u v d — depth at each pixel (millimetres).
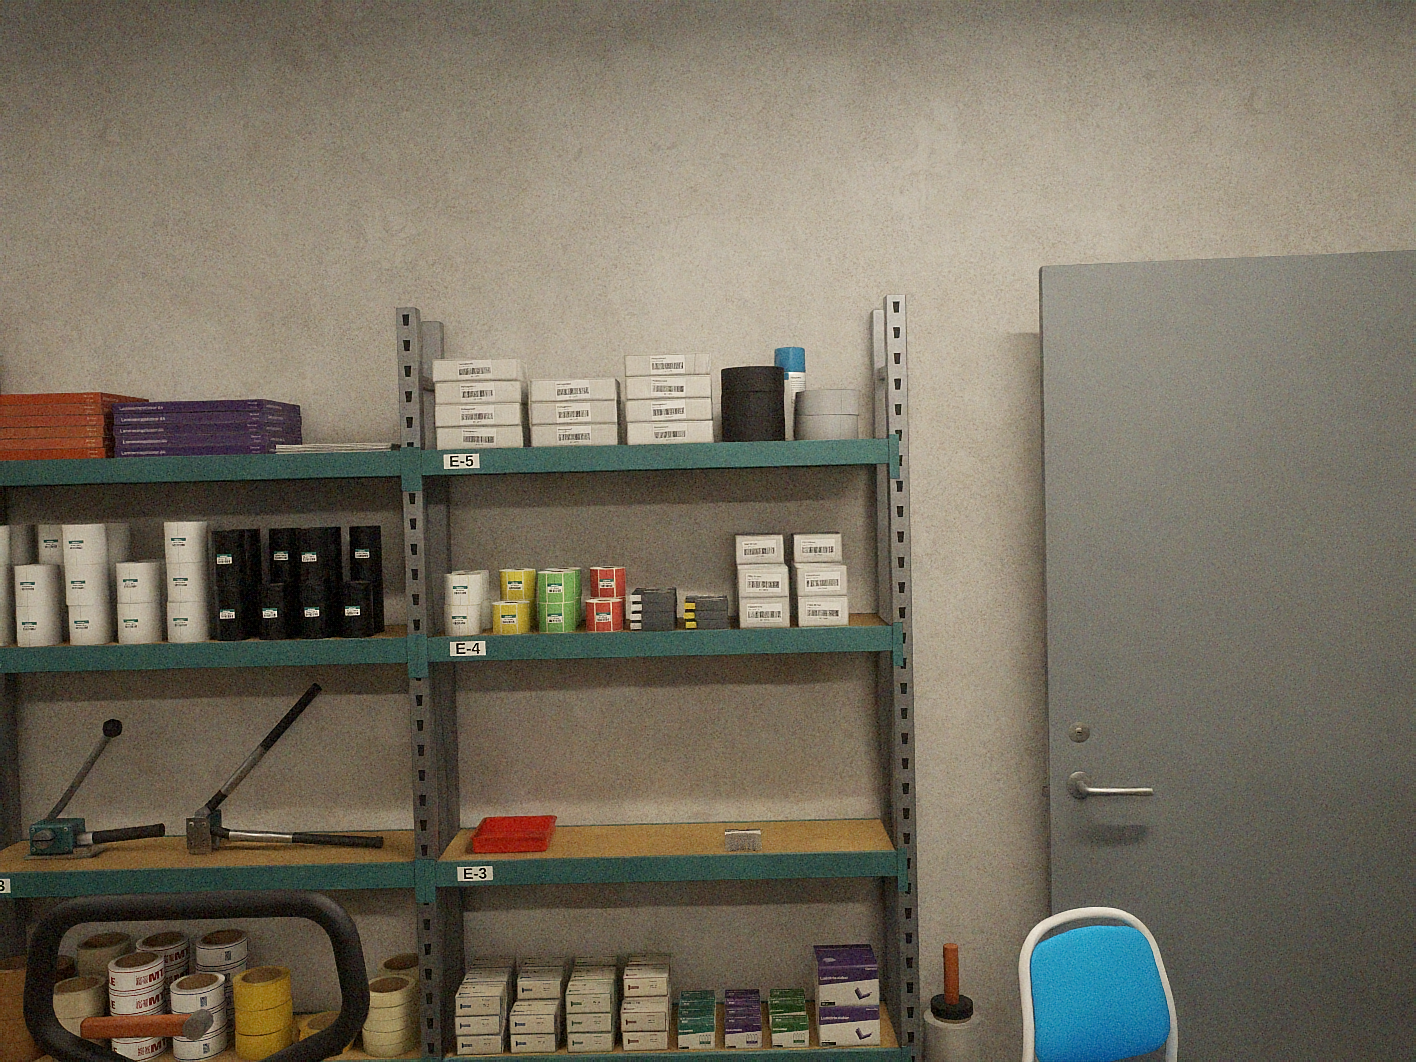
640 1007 2546
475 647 2474
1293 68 2671
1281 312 2431
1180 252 2687
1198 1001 2500
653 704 2733
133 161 2693
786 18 2673
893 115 2680
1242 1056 2497
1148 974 2326
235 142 2691
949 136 2681
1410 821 2448
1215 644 2468
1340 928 2469
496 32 2678
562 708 2734
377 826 2747
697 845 2563
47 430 2485
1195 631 2471
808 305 2697
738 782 2738
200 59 2684
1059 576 2491
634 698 2733
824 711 2731
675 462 2458
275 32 2681
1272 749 2466
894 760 2489
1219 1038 2499
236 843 2668
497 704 2735
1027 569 2716
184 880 2497
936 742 2732
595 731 2736
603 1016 2524
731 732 2734
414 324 2453
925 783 2736
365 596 2506
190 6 2680
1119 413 2467
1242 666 2465
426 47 2680
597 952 2755
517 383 2479
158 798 2748
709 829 2678
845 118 2681
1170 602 2473
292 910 1283
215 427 2485
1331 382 2428
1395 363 2415
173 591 2501
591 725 2736
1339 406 2428
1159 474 2465
